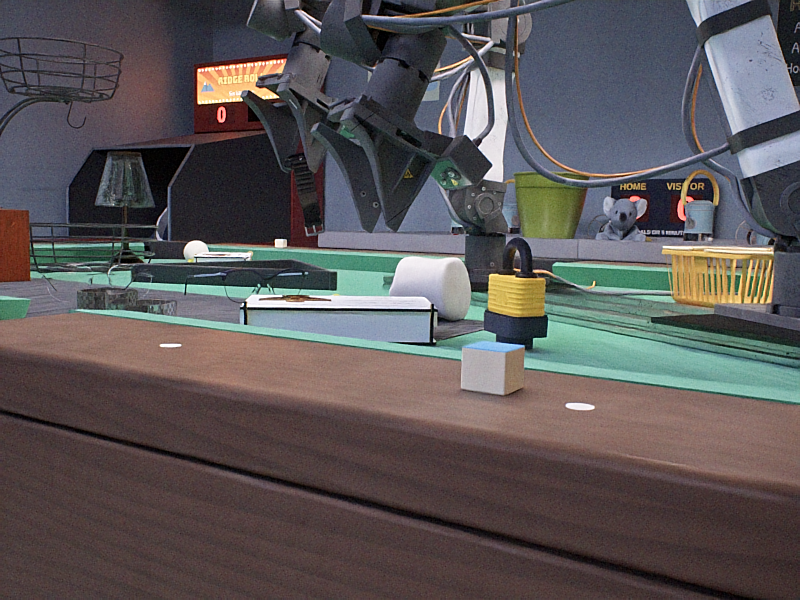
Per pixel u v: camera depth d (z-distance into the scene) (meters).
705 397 0.353
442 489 0.296
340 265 1.768
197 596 0.372
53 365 0.419
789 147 0.695
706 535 0.247
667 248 1.104
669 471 0.253
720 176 3.377
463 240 2.765
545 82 3.759
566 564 0.273
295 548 0.337
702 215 2.586
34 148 3.915
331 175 4.466
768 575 0.238
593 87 3.639
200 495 0.366
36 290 1.145
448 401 0.333
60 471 0.422
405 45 0.773
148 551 0.388
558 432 0.288
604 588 0.265
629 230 2.750
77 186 3.953
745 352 0.697
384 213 0.762
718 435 0.289
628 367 0.642
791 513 0.233
